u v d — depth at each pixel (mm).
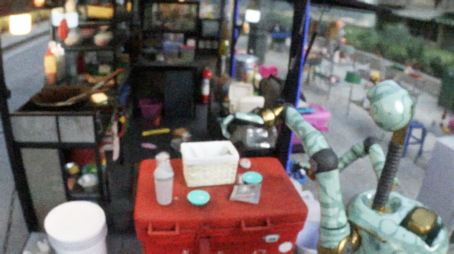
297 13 1531
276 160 1684
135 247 1752
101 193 1765
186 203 1283
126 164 2648
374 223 766
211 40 4041
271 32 11437
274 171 1572
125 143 3018
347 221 815
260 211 1262
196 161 1345
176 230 1167
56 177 1690
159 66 3462
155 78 3810
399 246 700
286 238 1333
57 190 1720
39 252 1587
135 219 1178
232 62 3350
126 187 2328
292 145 1920
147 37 3904
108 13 2315
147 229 1197
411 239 696
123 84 2643
